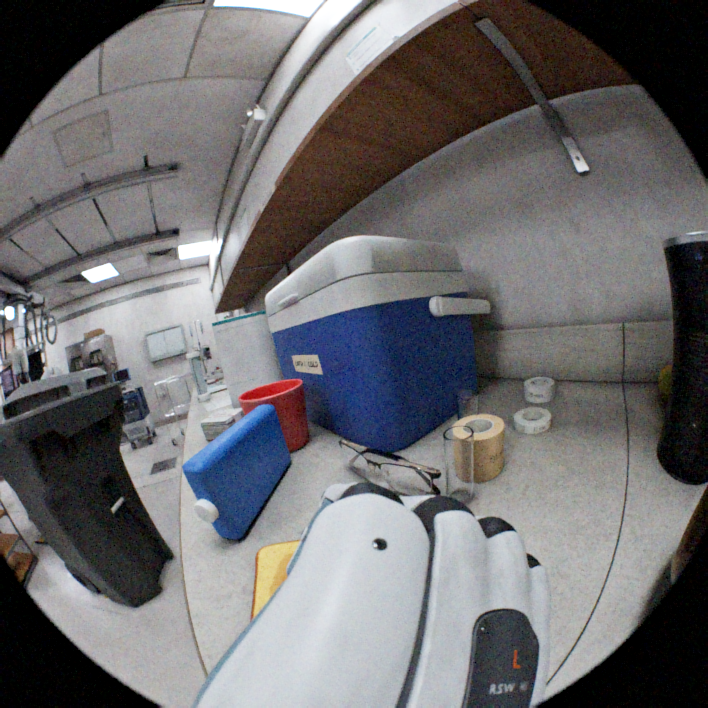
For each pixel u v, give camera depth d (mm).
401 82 208
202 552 156
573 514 110
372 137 360
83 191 945
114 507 657
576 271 291
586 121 136
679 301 61
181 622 454
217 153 1553
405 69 178
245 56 608
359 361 290
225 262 2678
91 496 527
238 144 1539
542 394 301
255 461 239
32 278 1268
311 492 251
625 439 141
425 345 319
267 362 570
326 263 289
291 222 716
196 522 201
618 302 235
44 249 1124
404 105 266
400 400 296
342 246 268
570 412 246
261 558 144
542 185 282
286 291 407
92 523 467
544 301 360
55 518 310
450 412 357
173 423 3943
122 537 592
